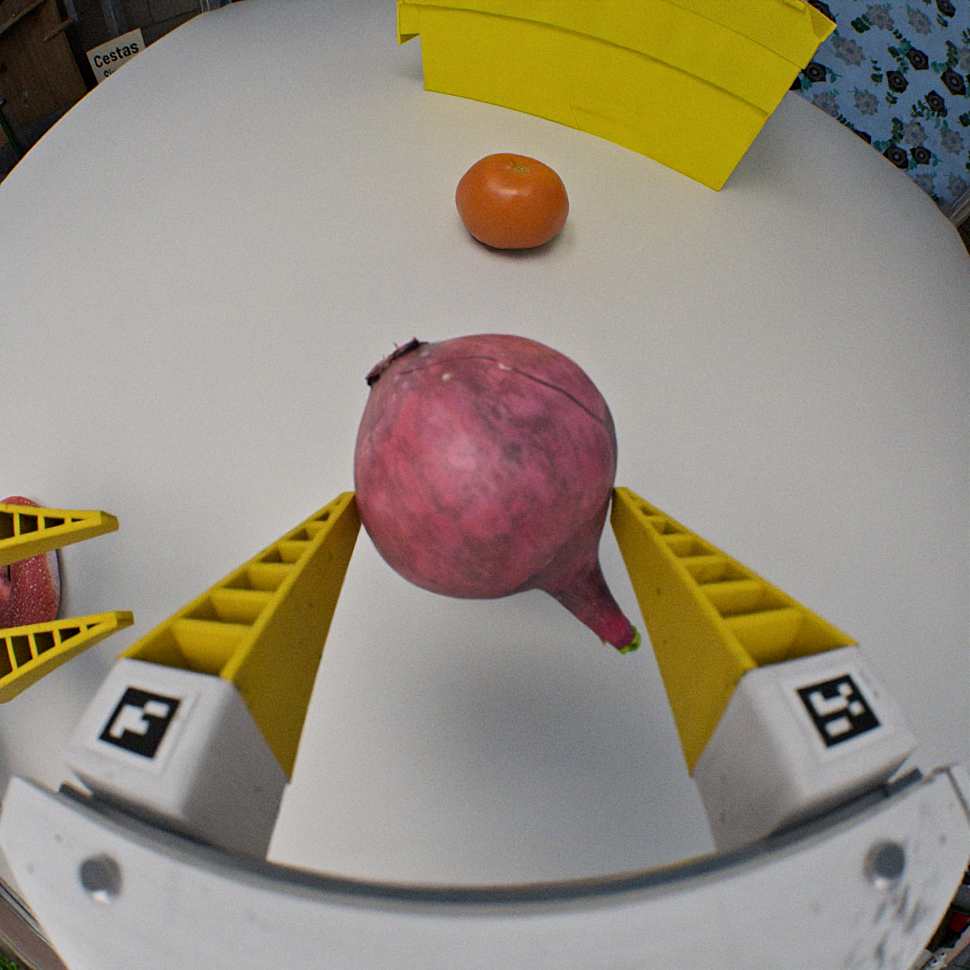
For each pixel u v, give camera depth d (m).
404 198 0.267
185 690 0.052
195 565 0.201
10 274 0.234
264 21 0.373
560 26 0.209
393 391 0.109
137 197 0.259
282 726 0.069
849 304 0.290
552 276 0.258
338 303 0.242
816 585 0.226
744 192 0.309
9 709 0.157
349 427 0.225
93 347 0.223
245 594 0.077
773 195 0.316
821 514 0.237
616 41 0.207
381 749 0.189
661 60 0.209
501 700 0.199
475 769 0.190
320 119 0.289
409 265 0.252
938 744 0.202
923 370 0.288
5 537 0.085
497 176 0.212
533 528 0.102
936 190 0.413
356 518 0.128
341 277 0.247
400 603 0.207
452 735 0.193
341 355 0.234
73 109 0.321
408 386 0.106
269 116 0.290
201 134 0.283
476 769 0.190
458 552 0.102
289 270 0.246
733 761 0.054
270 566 0.087
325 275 0.246
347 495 0.126
